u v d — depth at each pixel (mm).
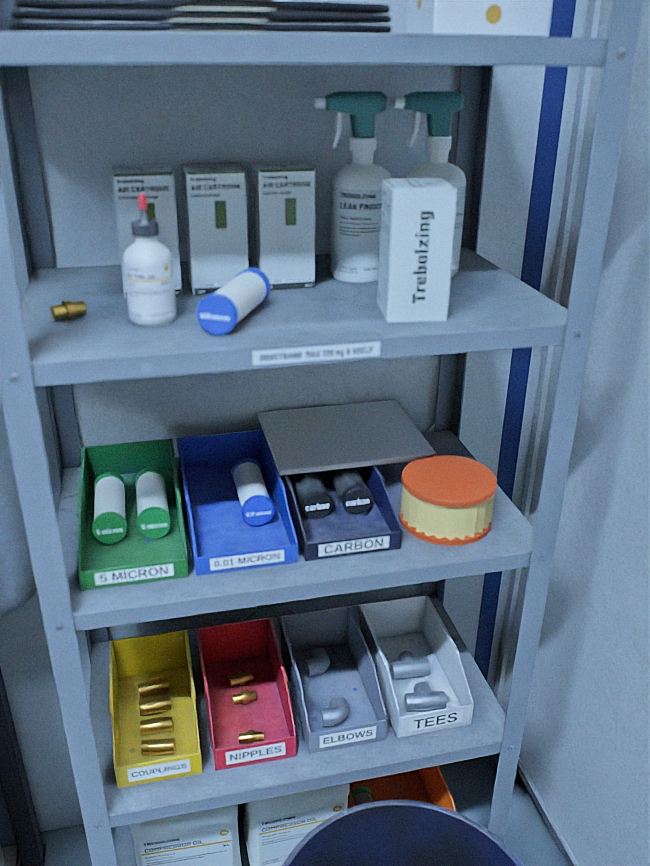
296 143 1211
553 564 1508
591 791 1442
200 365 895
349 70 1182
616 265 1216
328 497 1184
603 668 1364
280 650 1495
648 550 1205
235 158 1200
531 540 1160
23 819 1583
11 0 1028
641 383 1183
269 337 927
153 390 1332
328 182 1248
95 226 1195
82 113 1124
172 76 1130
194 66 1131
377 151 1245
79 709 1066
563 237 1341
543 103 1270
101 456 1289
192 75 1135
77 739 1088
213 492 1263
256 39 762
